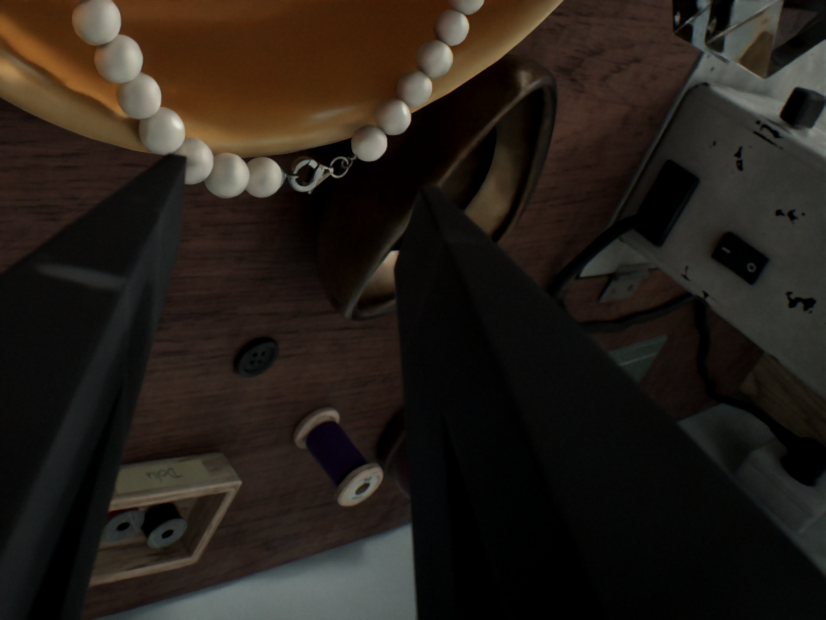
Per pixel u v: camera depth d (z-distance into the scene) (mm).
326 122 130
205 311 340
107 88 114
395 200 283
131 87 105
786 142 410
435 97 138
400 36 145
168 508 385
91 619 420
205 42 141
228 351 361
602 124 426
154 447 369
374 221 287
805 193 399
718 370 783
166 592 444
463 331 58
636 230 469
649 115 448
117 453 63
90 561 60
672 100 454
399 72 139
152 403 352
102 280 55
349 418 444
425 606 60
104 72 103
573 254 482
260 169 119
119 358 57
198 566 446
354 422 449
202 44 141
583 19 372
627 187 479
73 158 269
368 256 288
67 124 105
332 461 402
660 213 458
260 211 326
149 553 390
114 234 59
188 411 368
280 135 126
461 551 56
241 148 122
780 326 404
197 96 126
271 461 426
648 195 464
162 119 108
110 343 53
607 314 555
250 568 478
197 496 399
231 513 433
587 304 528
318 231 318
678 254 452
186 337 342
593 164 441
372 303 348
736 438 830
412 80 130
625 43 400
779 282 407
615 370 52
